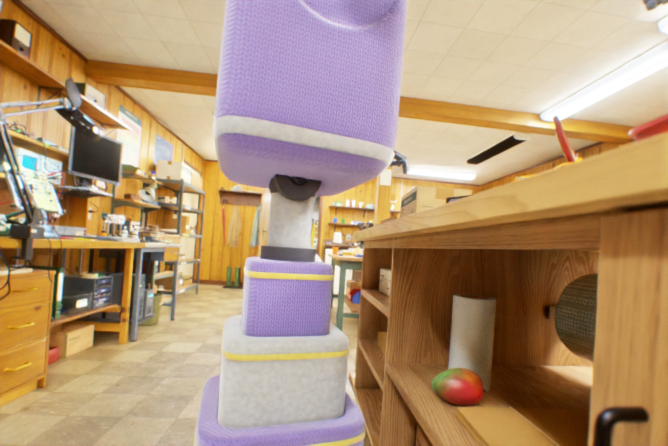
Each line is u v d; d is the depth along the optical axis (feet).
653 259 0.807
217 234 20.196
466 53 7.927
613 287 0.909
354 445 2.185
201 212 15.968
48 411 4.777
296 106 1.904
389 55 2.103
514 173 18.284
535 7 6.320
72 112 5.429
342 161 2.074
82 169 7.064
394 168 19.368
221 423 2.087
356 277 19.346
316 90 1.940
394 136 2.167
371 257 5.534
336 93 1.980
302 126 1.925
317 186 2.421
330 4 2.006
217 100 1.886
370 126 2.056
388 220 4.935
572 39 7.143
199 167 19.427
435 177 20.871
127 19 7.497
